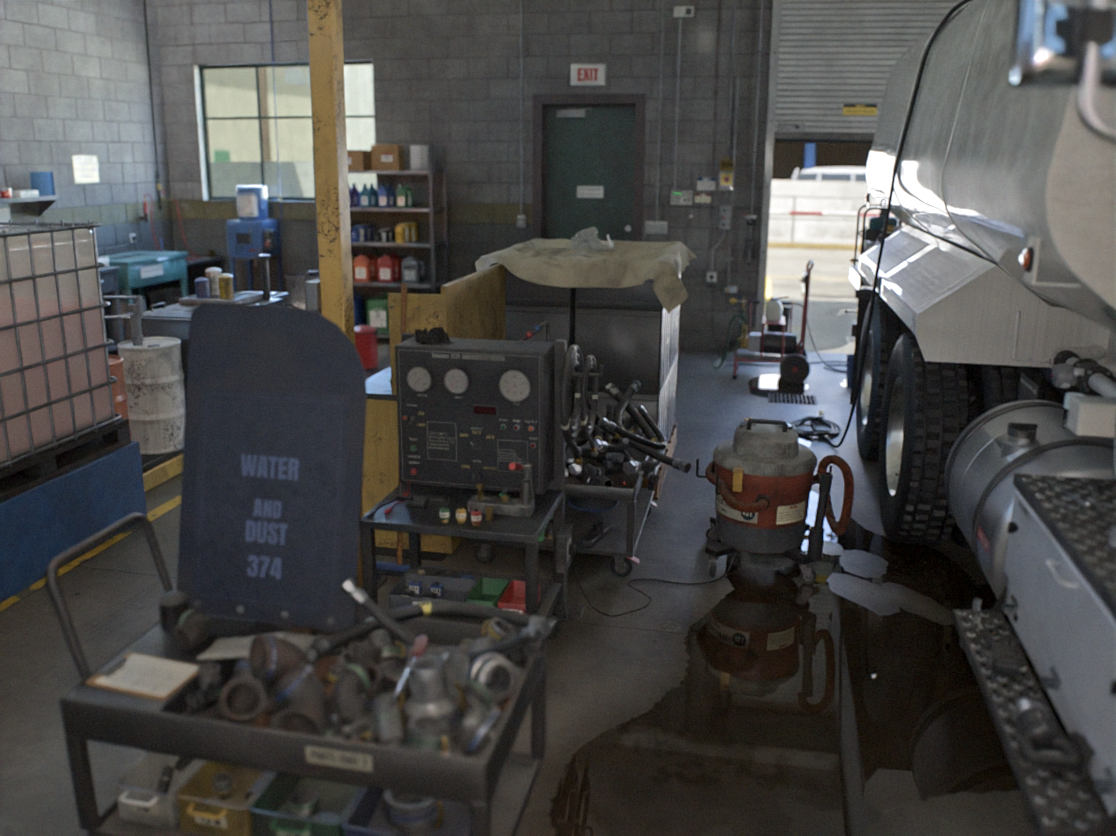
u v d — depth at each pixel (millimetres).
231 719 2244
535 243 6125
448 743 2168
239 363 2697
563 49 9010
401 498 3654
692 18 8700
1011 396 4186
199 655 2506
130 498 4828
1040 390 4179
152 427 5664
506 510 3513
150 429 5664
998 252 3477
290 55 9579
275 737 2174
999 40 3281
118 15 9173
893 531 4556
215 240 10261
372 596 3539
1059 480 2730
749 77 8725
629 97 8977
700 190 9067
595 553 4254
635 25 8819
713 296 9291
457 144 9449
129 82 9424
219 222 10198
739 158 8921
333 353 2638
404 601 3605
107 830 2390
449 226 9674
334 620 2642
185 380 6063
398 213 9754
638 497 4920
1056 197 2486
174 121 10022
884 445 5033
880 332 5565
